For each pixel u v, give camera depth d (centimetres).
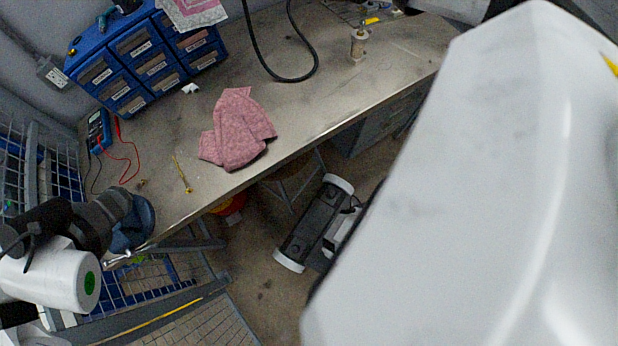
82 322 38.1
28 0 22.1
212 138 54.7
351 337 5.1
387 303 5.2
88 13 38.3
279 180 87.6
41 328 10.2
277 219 137.1
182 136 57.3
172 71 55.7
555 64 5.1
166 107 60.9
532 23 6.7
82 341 26.7
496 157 5.4
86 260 14.4
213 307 117.8
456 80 8.8
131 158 55.4
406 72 63.7
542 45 5.8
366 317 5.3
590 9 6.7
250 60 65.9
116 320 40.3
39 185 50.3
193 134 57.4
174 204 50.9
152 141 57.0
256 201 141.0
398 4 18.5
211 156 52.5
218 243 118.4
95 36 38.1
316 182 144.8
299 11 74.6
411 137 8.9
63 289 11.0
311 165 148.7
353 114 58.6
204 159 53.6
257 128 54.1
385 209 7.5
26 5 22.5
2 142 35.3
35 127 42.2
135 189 52.2
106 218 23.7
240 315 109.9
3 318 6.1
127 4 36.6
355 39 55.4
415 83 62.9
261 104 60.0
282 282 124.1
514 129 5.4
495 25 8.8
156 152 55.8
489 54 8.0
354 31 55.7
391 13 71.7
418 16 74.5
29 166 36.3
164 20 41.0
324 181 126.7
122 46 38.9
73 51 35.2
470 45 9.5
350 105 59.5
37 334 9.4
